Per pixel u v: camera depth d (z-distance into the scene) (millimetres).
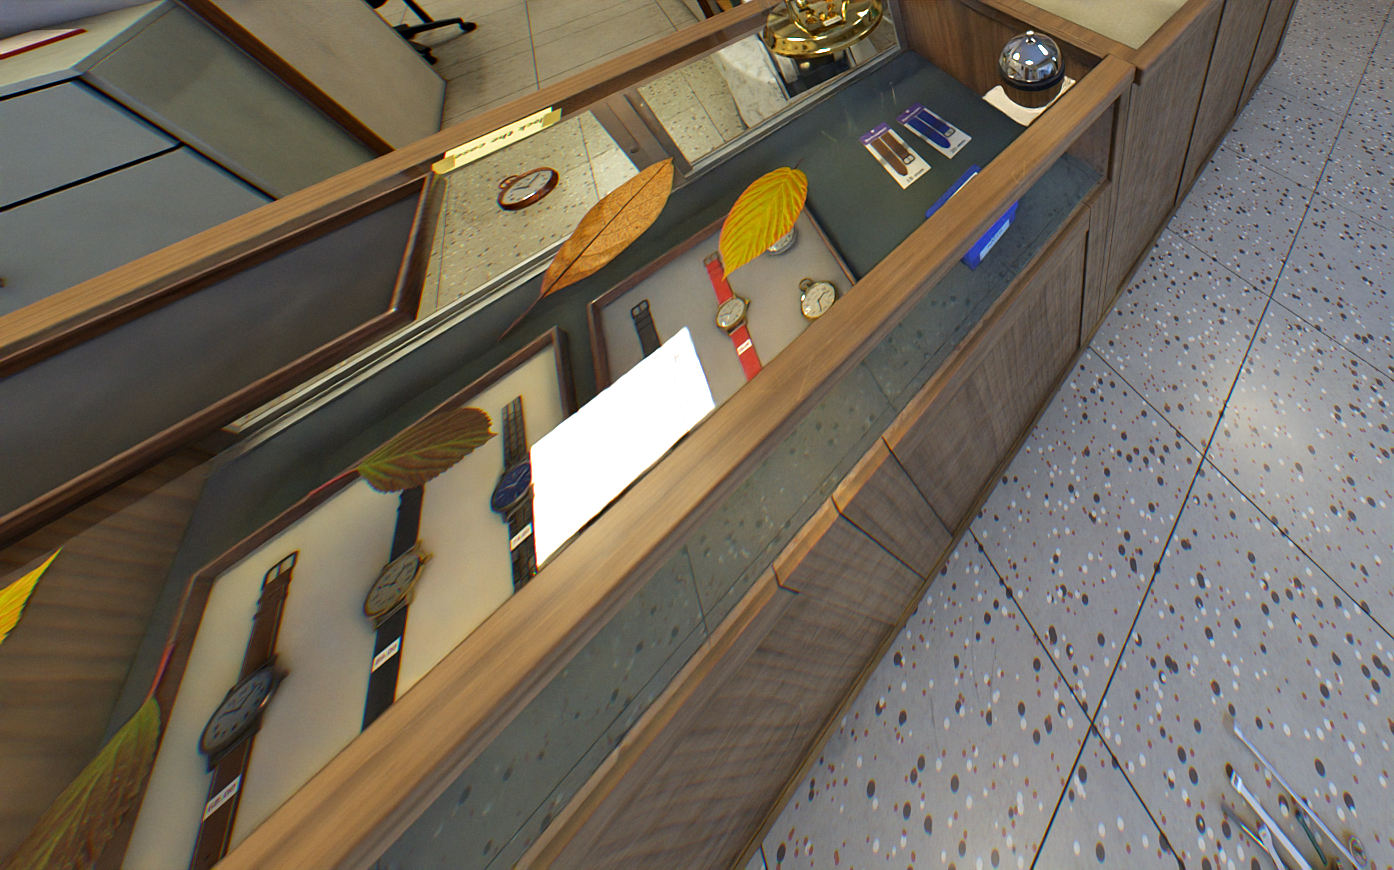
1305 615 728
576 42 2420
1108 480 874
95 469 285
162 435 298
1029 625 742
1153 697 679
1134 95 634
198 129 1064
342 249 422
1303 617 726
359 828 190
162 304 389
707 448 284
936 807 623
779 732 510
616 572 244
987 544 819
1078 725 665
